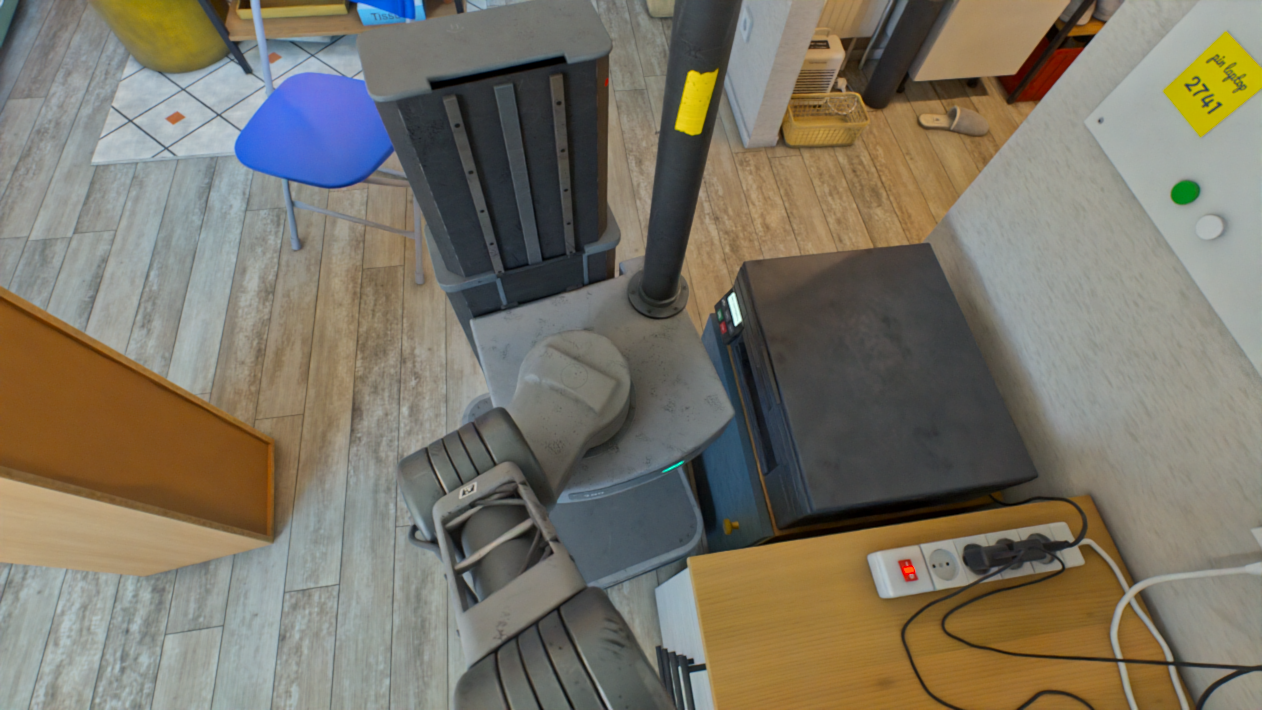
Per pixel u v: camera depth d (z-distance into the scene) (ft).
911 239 6.425
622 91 7.305
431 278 5.918
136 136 6.591
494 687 0.882
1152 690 2.350
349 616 4.485
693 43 1.457
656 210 2.087
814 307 3.078
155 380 3.716
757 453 3.288
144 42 6.661
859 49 7.659
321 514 4.820
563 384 2.177
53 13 7.504
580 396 2.159
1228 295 2.054
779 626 2.397
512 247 2.308
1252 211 1.956
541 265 2.459
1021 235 2.990
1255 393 2.040
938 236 3.642
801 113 7.266
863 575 2.503
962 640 2.392
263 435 4.915
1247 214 1.971
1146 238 2.356
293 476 4.951
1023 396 3.098
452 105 1.625
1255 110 1.916
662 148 1.827
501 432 1.626
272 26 6.789
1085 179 2.596
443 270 2.380
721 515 4.074
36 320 2.958
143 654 4.310
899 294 3.140
